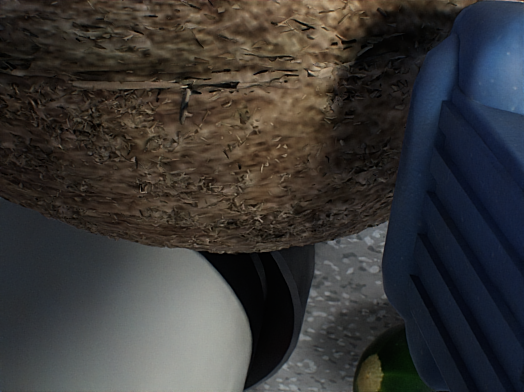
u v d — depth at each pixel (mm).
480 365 99
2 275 268
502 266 95
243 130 147
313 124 146
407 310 121
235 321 316
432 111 113
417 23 142
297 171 153
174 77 144
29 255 272
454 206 107
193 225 166
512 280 93
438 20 142
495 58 104
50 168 161
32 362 263
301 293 333
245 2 139
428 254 114
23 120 156
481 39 107
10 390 258
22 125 157
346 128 148
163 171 154
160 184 156
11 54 150
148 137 150
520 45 104
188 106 146
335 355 399
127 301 281
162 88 144
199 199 158
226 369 311
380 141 150
